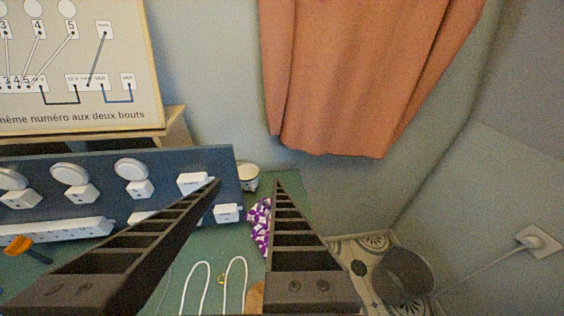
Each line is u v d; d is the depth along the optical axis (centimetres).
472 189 77.9
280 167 79.5
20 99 37.3
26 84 36.9
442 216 92.4
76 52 37.0
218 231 54.5
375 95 56.5
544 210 57.7
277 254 8.4
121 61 38.3
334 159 80.9
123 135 40.8
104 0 35.9
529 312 62.8
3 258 47.3
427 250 102.9
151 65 39.2
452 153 85.2
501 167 67.7
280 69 47.4
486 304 75.7
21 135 39.2
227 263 47.5
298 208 12.0
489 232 72.9
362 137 65.7
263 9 40.9
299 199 64.8
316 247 8.6
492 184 70.8
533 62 50.7
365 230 129.1
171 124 45.1
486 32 55.6
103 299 6.2
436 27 45.3
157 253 8.7
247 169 67.9
